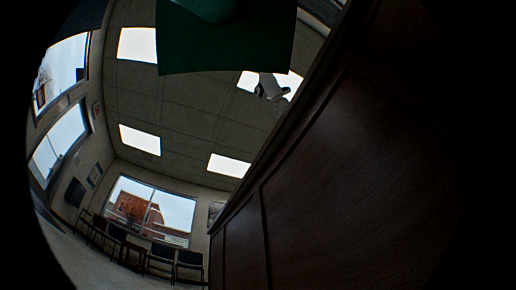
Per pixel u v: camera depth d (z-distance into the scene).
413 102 0.111
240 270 0.521
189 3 0.083
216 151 2.869
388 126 0.174
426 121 0.089
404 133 0.137
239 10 0.167
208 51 0.261
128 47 1.274
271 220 0.464
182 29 0.215
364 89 0.239
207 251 2.405
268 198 0.538
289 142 0.497
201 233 2.680
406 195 0.110
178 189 3.252
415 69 0.095
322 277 0.183
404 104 0.137
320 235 0.254
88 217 1.283
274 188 0.521
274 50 0.268
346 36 0.281
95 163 1.843
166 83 1.859
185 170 3.231
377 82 0.192
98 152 1.938
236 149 2.852
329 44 0.307
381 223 0.137
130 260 1.343
